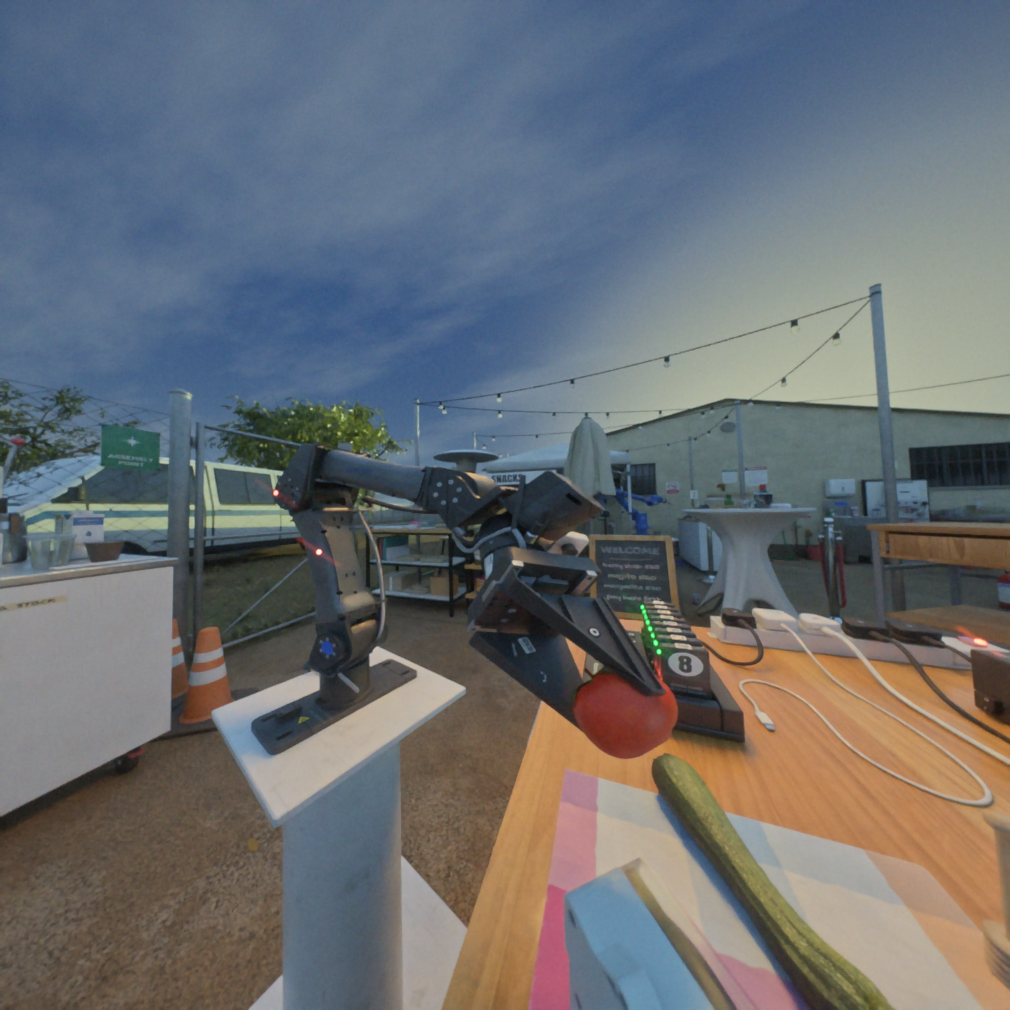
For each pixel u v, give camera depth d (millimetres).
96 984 535
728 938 178
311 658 379
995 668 355
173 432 1568
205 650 1236
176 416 1575
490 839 762
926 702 389
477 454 3884
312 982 327
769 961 169
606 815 251
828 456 4800
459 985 162
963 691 411
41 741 791
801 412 4929
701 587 3139
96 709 877
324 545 399
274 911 630
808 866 213
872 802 259
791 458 4956
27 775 771
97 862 723
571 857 221
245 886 673
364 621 397
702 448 5384
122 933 600
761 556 1949
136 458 1448
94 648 878
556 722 362
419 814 827
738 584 1964
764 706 386
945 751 309
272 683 1476
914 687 422
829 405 4764
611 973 110
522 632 236
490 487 317
